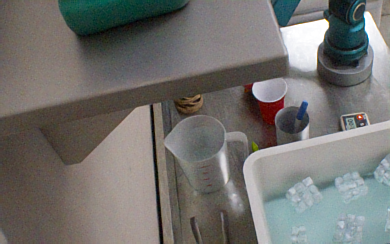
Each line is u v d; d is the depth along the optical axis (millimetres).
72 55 339
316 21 1371
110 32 346
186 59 315
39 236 426
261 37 315
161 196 999
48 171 482
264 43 311
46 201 460
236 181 1103
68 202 518
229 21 330
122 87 311
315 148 931
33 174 444
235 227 1034
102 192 652
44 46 352
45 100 317
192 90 318
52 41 353
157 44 329
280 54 303
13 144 414
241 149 1154
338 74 1183
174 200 1047
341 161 975
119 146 801
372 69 1227
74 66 331
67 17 332
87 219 568
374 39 1289
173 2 335
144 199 907
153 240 906
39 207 441
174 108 1269
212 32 326
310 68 1267
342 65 1192
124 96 315
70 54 340
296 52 1311
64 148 499
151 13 339
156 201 1019
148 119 1128
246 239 1012
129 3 329
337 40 1138
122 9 331
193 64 311
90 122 471
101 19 334
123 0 326
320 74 1243
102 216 629
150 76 311
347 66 1187
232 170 1123
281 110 1068
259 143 1154
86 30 340
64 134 481
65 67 333
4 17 387
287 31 1367
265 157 933
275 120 1056
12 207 387
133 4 330
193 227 1021
